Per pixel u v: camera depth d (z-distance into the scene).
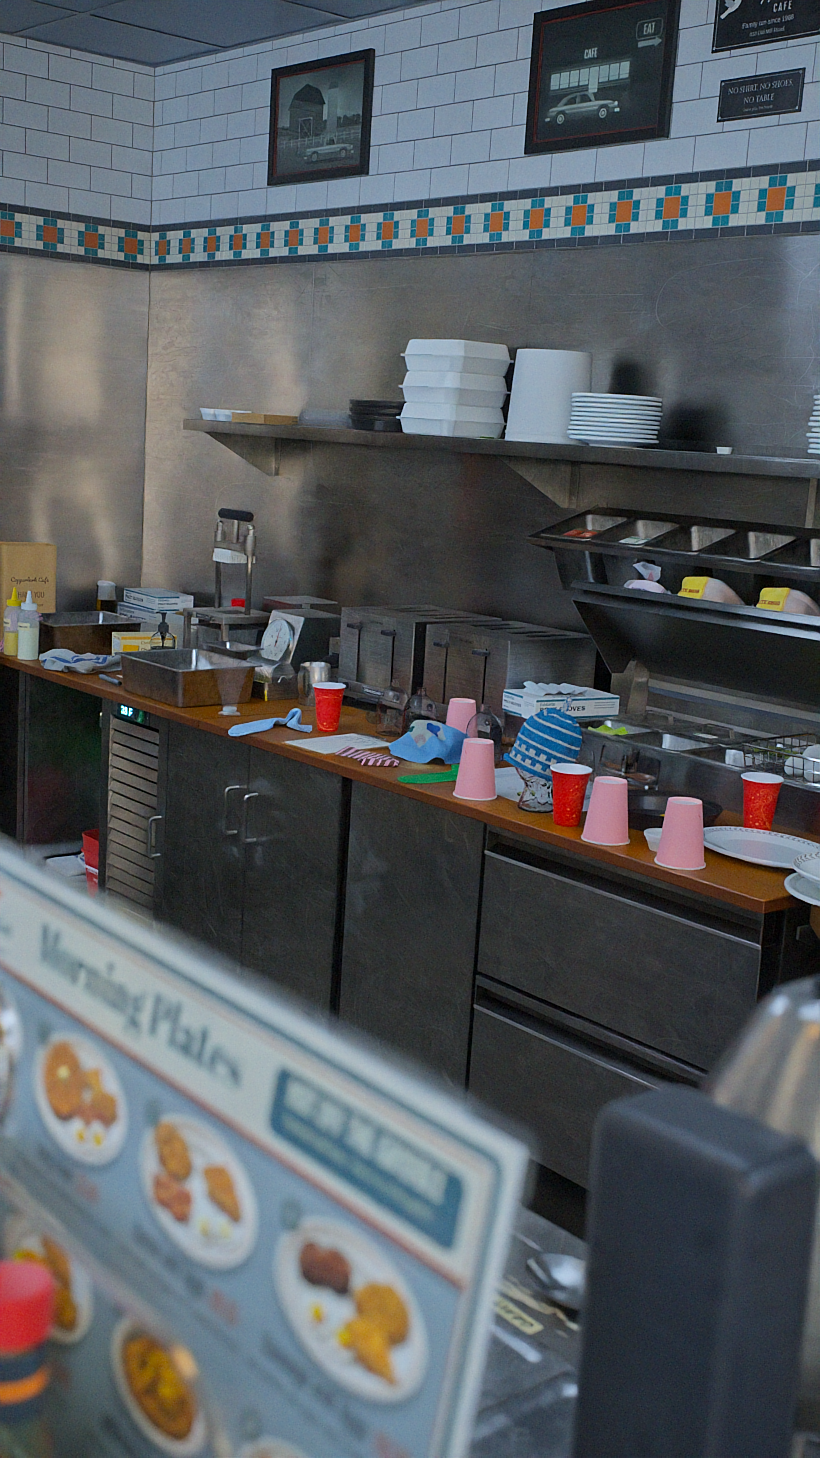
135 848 4.268
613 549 3.677
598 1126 0.665
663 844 2.829
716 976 2.778
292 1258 0.562
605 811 2.940
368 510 4.730
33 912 0.732
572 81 3.988
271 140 4.919
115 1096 0.663
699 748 3.463
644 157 3.842
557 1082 3.097
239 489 5.224
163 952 0.645
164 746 4.110
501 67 4.180
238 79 5.056
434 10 4.356
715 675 3.657
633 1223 0.651
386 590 4.694
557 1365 1.276
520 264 4.180
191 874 4.047
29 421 5.346
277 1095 0.578
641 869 2.850
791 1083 0.672
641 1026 2.921
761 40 3.561
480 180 4.269
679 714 3.818
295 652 4.619
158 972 0.647
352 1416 0.530
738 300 3.664
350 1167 0.543
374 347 4.653
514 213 4.183
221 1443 0.456
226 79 5.105
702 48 3.690
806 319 3.530
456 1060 3.321
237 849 3.882
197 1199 0.610
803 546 3.468
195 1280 0.606
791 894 2.699
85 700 4.817
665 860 2.823
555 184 4.066
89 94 5.277
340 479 4.819
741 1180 0.612
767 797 3.071
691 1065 2.852
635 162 3.863
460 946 3.284
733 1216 0.613
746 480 3.683
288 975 3.758
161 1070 0.638
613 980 2.965
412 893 3.388
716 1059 2.793
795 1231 0.631
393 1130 0.528
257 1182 0.582
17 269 5.225
